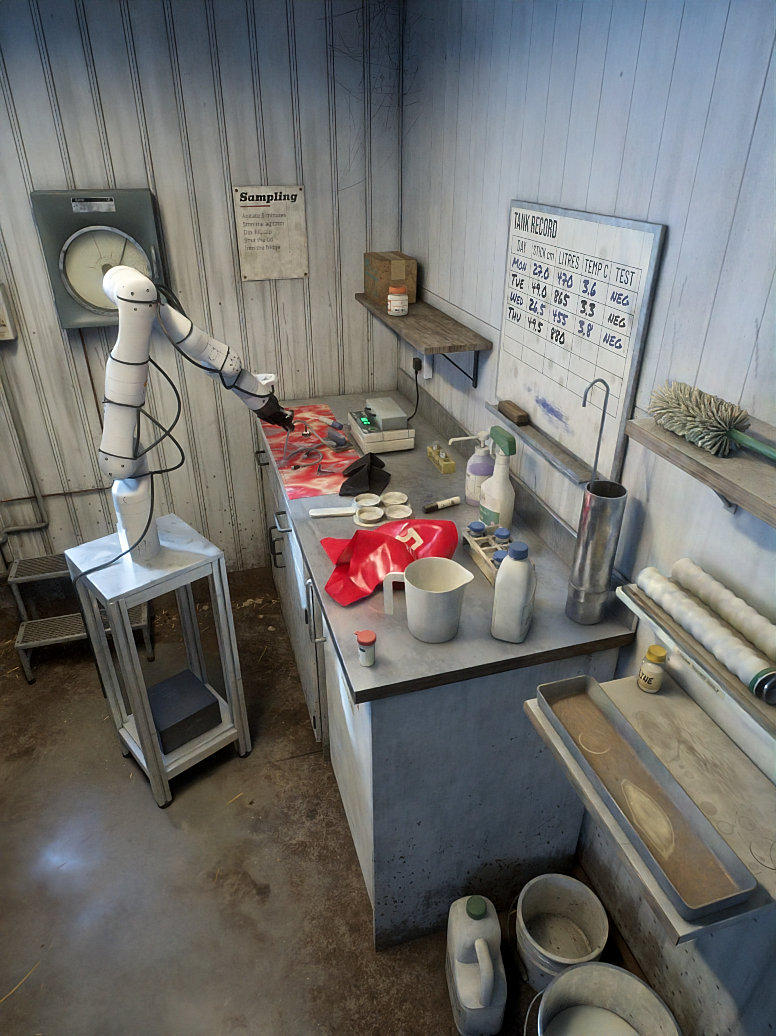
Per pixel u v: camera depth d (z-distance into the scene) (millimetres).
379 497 1859
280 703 2432
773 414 979
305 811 2041
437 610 1298
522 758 1484
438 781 1437
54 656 2654
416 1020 1556
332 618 1420
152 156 2122
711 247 1046
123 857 1910
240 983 1625
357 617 1423
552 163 1439
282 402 2587
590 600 1363
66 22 1912
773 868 954
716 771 1100
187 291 2339
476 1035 1520
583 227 1338
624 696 1248
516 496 1806
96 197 2022
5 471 2449
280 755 2226
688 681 1251
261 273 2373
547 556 1630
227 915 1768
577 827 1684
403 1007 1580
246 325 2451
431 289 2237
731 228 1006
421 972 1646
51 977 1637
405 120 2246
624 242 1223
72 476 2528
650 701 1237
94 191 2017
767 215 941
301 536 1714
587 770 1074
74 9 1904
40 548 2625
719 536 1121
